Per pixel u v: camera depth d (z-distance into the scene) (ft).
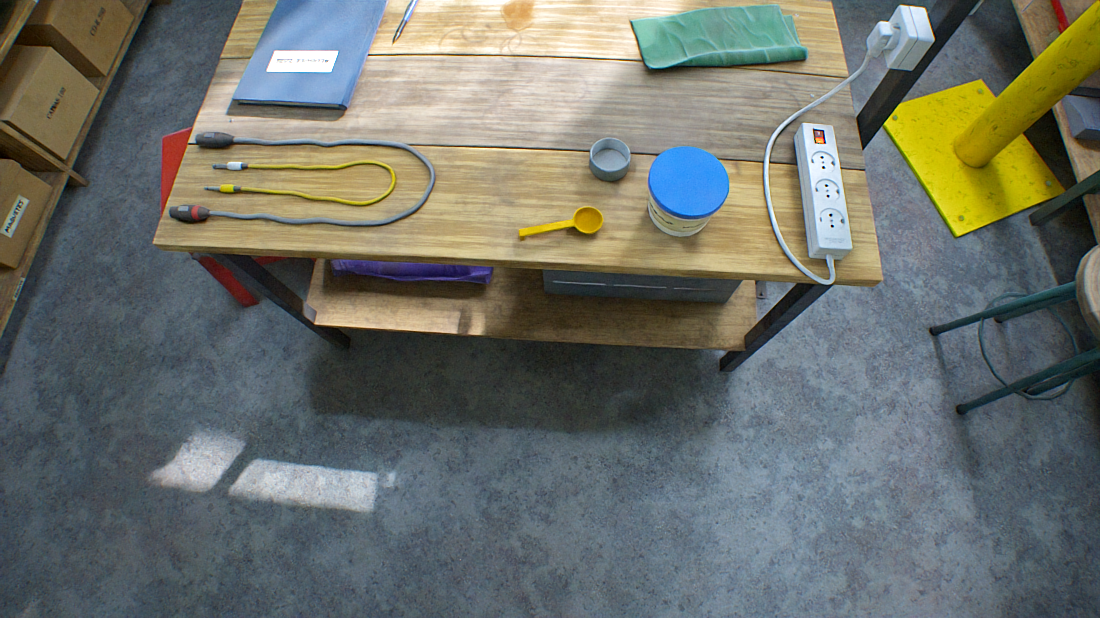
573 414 4.989
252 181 2.996
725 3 3.421
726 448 4.857
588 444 4.894
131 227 5.739
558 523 4.659
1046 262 5.443
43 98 5.357
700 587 4.448
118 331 5.306
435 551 4.582
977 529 4.529
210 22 6.825
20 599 4.404
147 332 5.300
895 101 2.799
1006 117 5.122
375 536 4.625
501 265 2.866
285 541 4.603
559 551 4.576
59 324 5.340
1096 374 5.000
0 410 5.015
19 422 4.971
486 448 4.891
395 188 2.958
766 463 4.802
